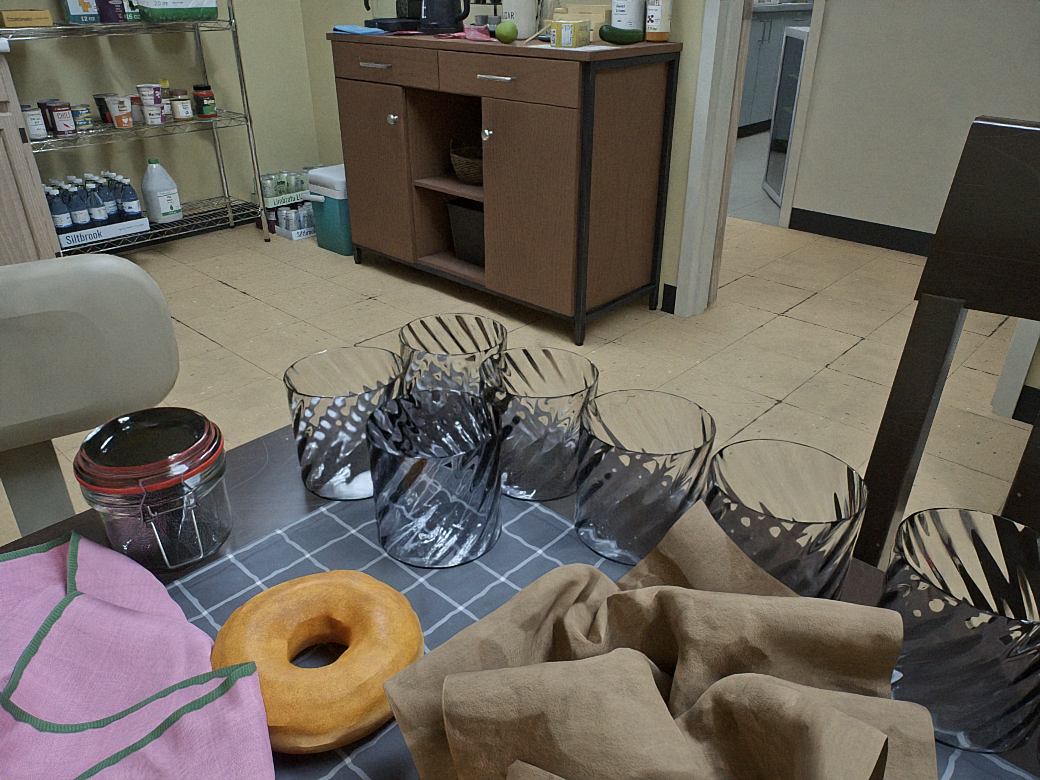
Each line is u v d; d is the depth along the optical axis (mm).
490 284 2741
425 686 312
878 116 3343
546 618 349
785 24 5794
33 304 694
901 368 500
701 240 2682
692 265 2692
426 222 2989
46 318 702
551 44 2260
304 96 3873
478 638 322
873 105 3342
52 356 717
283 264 3311
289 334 2658
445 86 2557
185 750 317
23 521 802
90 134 2924
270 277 3167
